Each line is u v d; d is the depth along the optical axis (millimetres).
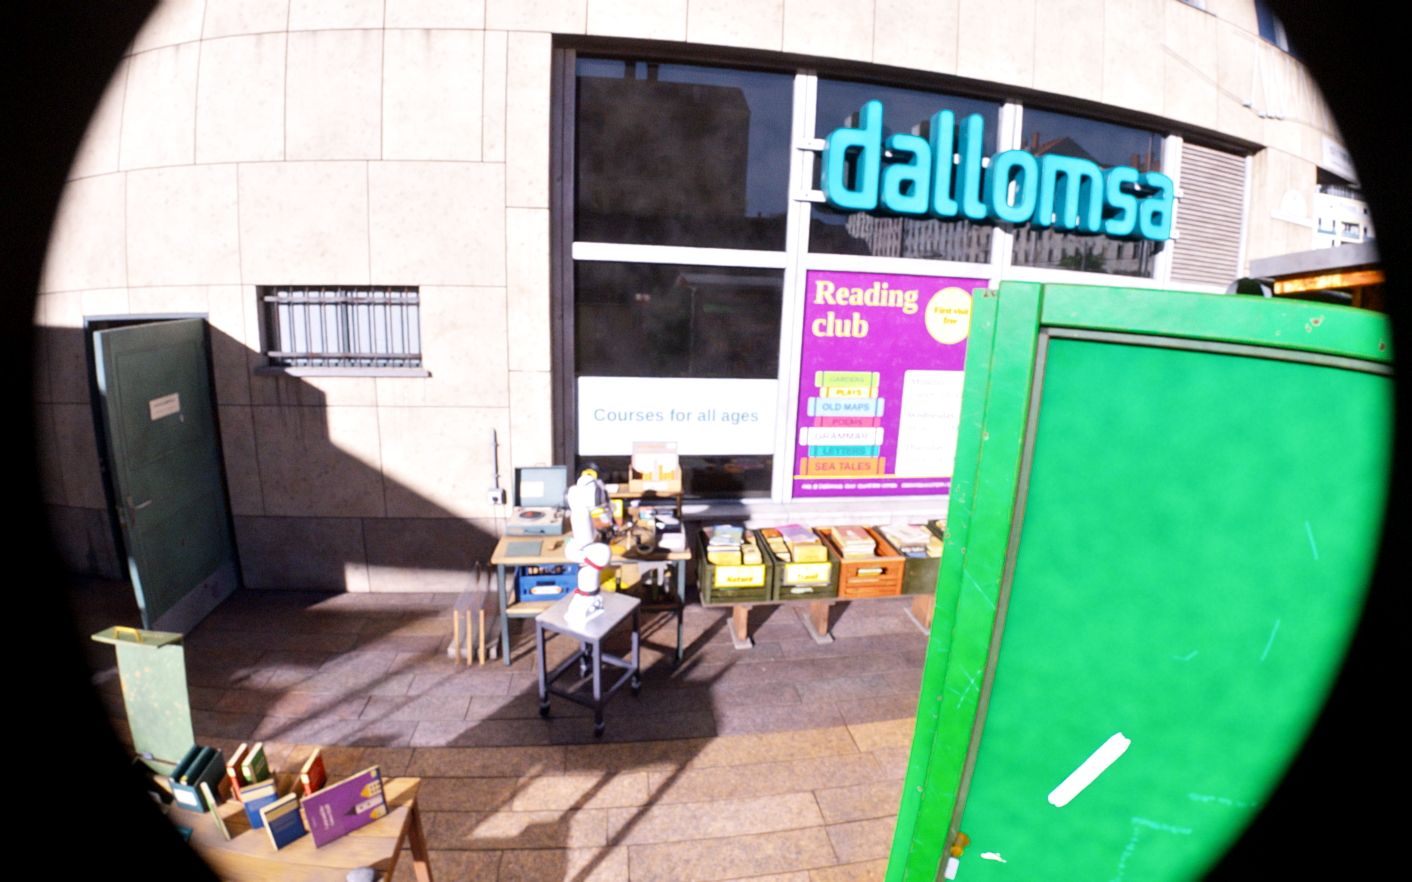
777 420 4861
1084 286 576
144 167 3575
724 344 8373
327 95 3710
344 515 4274
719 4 3975
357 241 3929
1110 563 617
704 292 8189
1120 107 4589
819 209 8229
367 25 3660
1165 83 4569
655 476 4136
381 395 4153
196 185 3672
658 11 3926
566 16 3848
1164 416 572
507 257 4104
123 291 3710
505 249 4094
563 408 4563
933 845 746
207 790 1452
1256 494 533
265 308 4014
